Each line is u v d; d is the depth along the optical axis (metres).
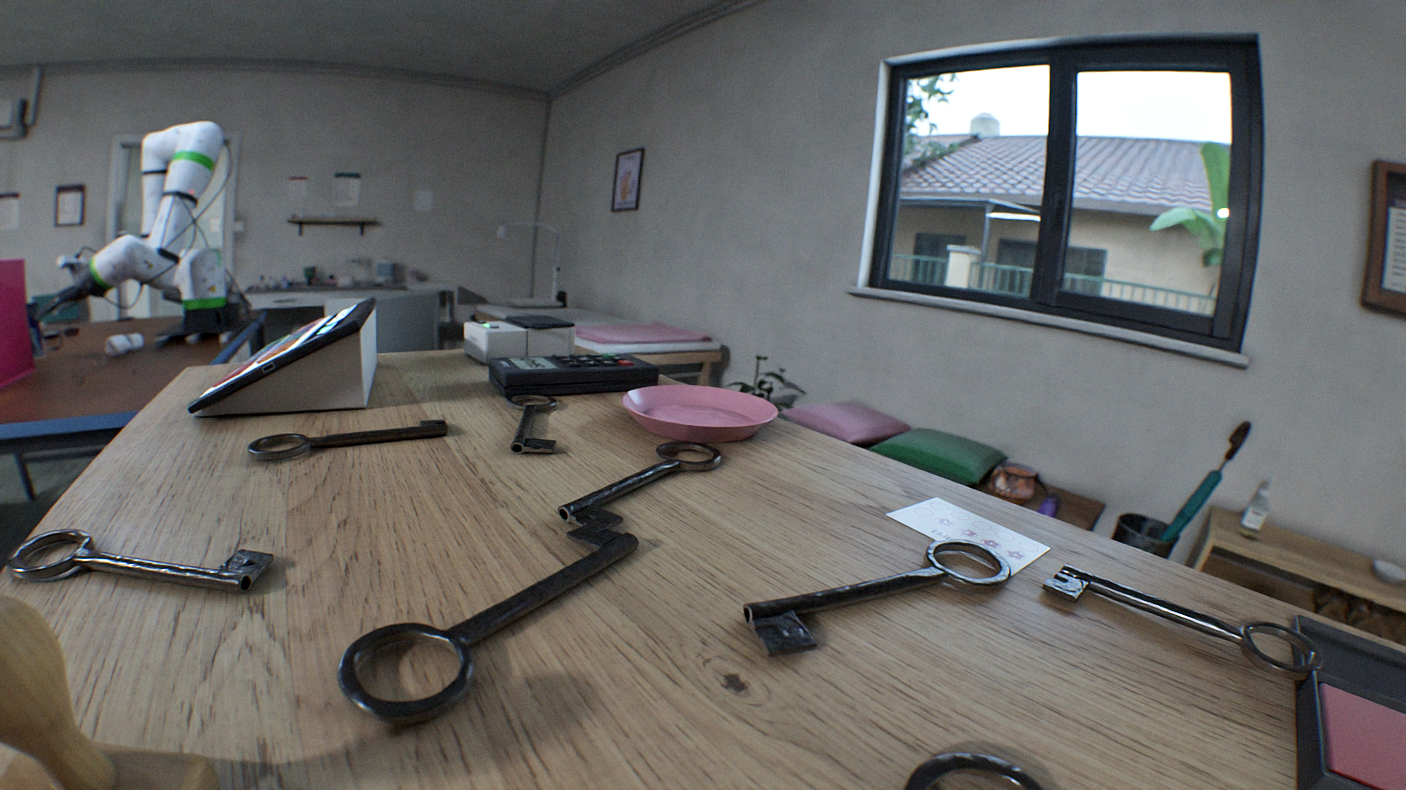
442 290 4.230
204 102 2.497
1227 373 1.090
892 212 2.027
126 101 2.081
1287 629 0.144
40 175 1.798
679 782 0.117
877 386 2.068
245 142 2.825
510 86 3.948
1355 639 0.130
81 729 0.069
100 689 0.085
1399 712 0.075
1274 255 0.938
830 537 0.270
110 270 0.762
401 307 2.958
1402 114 0.539
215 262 1.105
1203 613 0.169
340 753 0.103
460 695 0.133
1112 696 0.143
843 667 0.170
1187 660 0.155
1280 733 0.101
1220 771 0.095
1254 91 0.897
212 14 1.785
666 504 0.294
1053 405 1.529
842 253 2.126
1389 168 0.594
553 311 3.364
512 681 0.148
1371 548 0.734
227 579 0.151
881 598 0.215
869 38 1.837
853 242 2.077
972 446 1.578
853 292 2.051
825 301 2.225
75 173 1.996
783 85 2.235
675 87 2.860
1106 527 1.398
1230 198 1.036
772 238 2.419
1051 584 0.215
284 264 3.329
